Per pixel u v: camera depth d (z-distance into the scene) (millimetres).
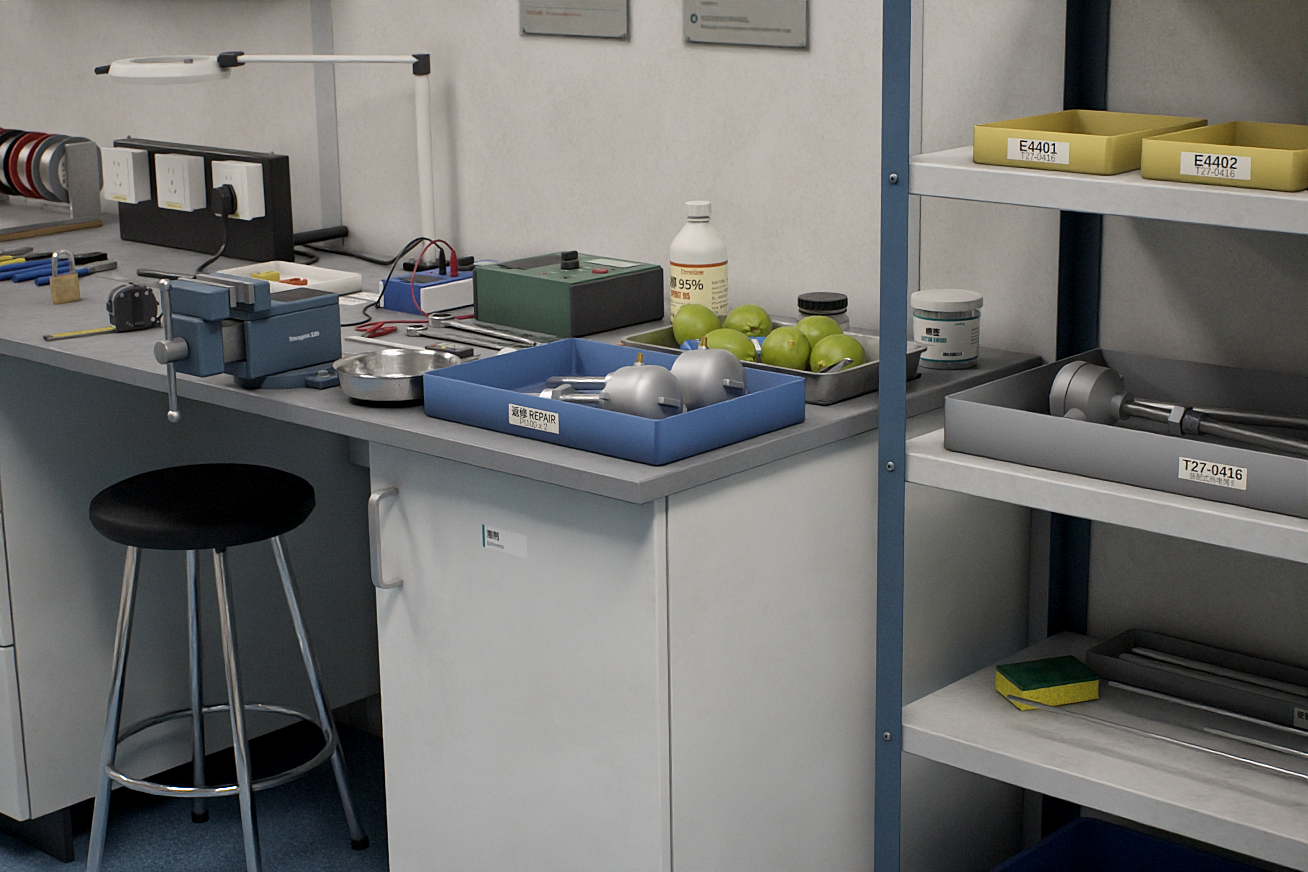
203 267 3470
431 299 3097
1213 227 2594
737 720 2448
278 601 3608
